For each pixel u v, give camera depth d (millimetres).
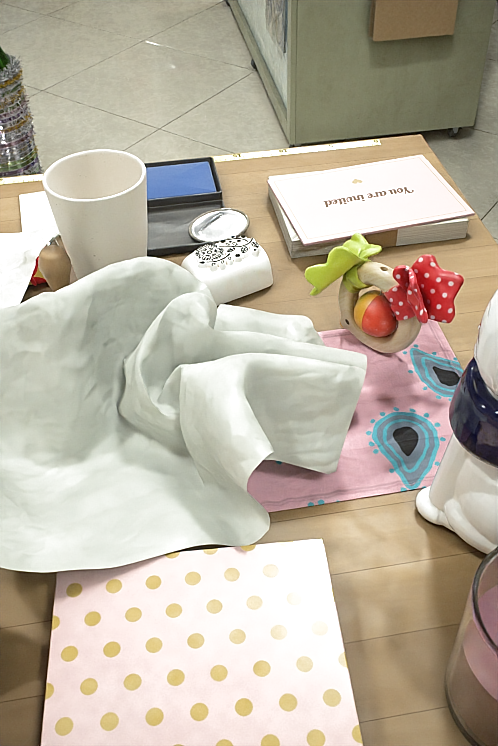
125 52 3370
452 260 698
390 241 711
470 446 423
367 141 860
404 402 572
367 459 534
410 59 2484
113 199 590
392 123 2624
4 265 690
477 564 474
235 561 441
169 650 403
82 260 633
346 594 462
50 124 2898
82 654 403
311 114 2554
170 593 427
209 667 396
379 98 2556
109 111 2964
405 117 2617
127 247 629
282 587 428
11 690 425
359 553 482
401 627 446
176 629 412
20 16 3715
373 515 502
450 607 454
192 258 654
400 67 2496
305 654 400
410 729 405
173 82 3137
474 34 2463
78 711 382
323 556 442
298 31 2367
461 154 2662
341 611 454
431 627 445
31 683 427
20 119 2296
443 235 716
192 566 439
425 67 2510
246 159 839
